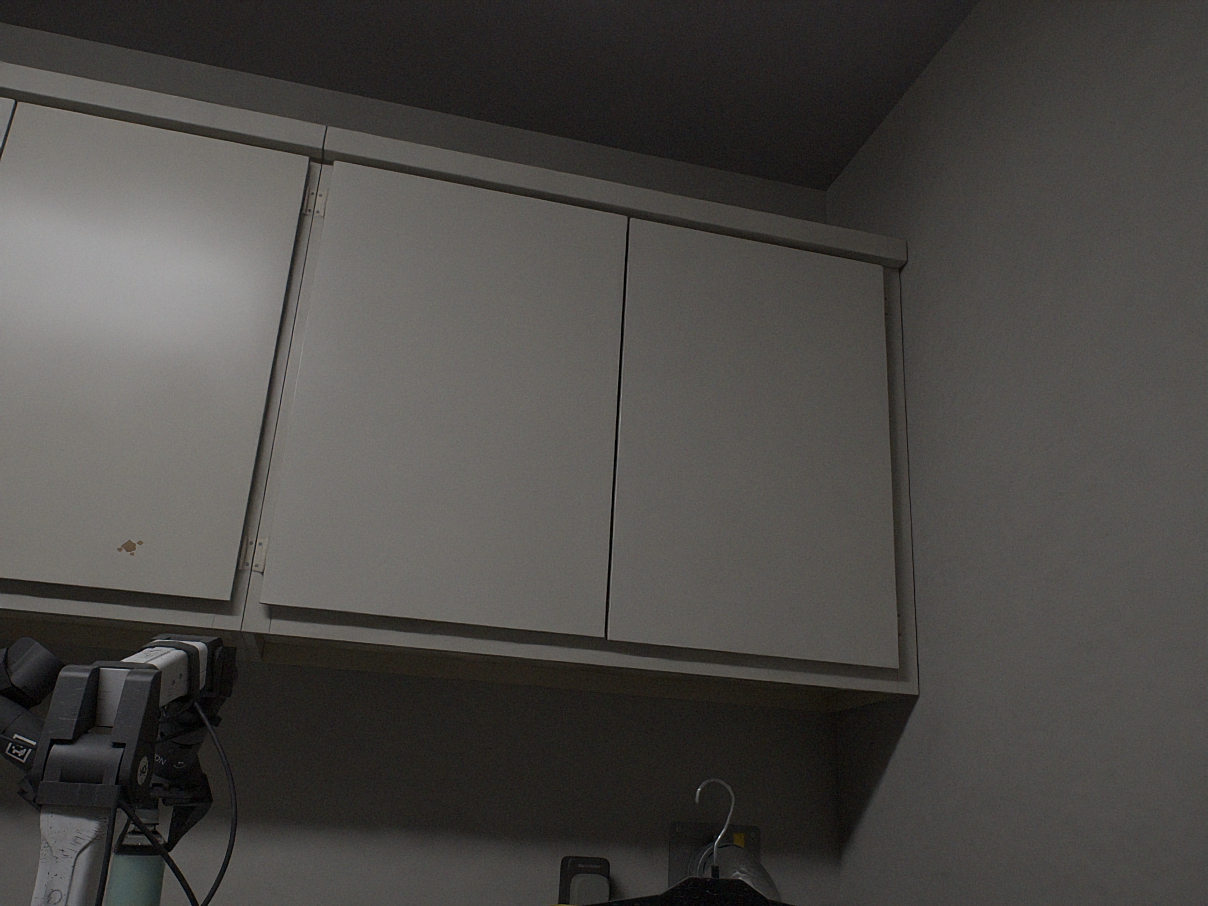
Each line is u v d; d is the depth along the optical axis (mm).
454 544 1625
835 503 1815
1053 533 1485
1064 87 1605
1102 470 1404
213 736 1184
